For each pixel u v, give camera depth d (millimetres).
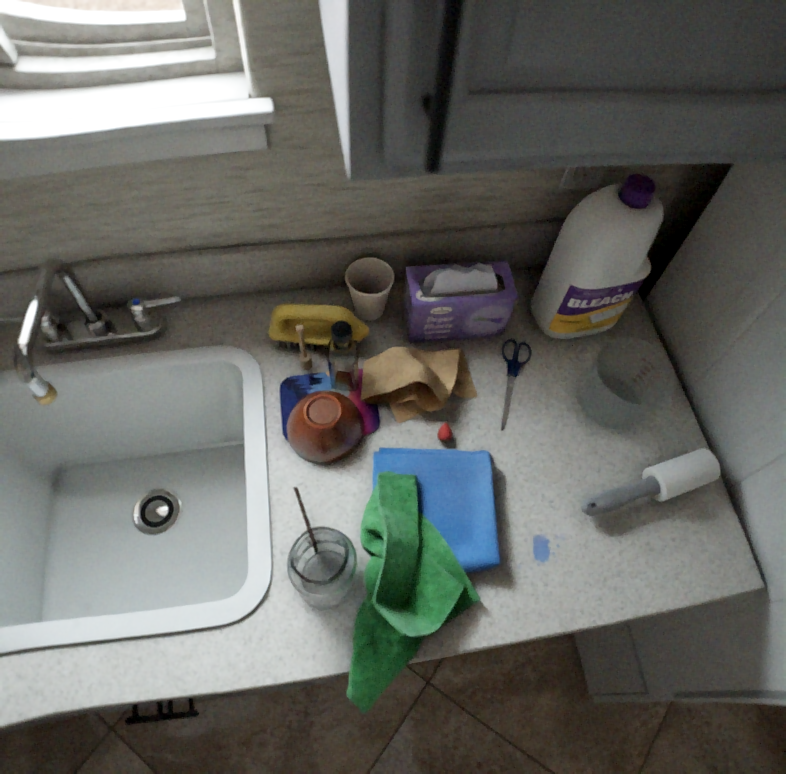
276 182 801
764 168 705
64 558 1012
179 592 999
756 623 821
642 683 1202
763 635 807
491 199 900
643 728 1477
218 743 1405
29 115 648
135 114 656
